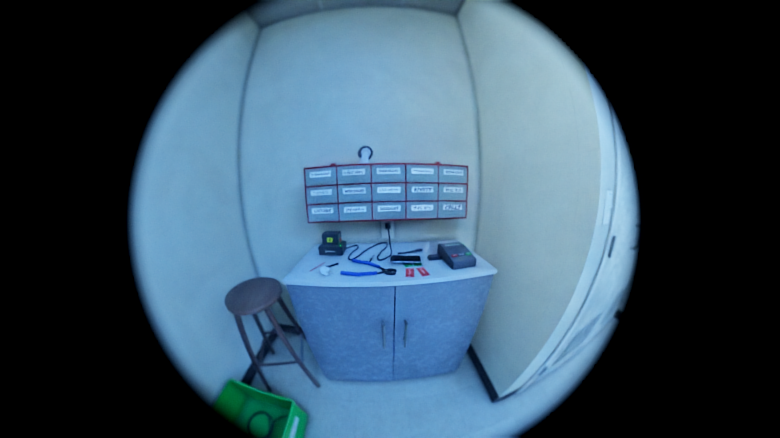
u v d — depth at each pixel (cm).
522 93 45.3
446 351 71.1
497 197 77.9
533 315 47.7
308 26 62.1
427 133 86.2
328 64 72.8
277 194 90.2
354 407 60.0
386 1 55.3
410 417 53.3
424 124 84.9
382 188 75.1
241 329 54.7
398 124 84.6
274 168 86.5
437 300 61.6
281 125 80.7
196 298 46.6
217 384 36.6
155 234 29.5
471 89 79.4
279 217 93.4
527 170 54.5
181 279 40.3
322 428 43.9
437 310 62.9
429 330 65.7
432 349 69.7
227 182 75.1
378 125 84.3
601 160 21.4
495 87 60.5
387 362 70.8
